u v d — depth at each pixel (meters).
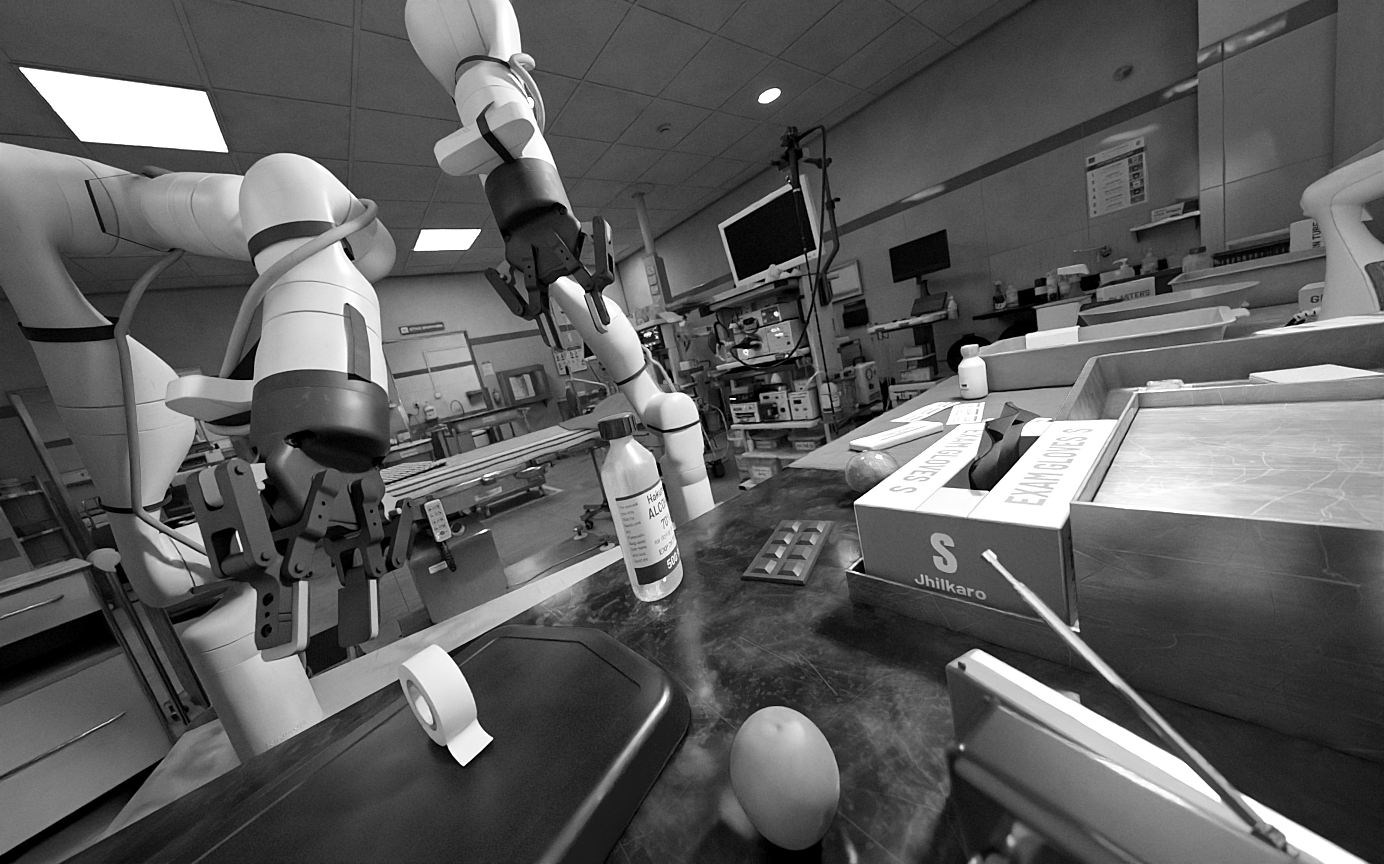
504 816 0.213
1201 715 0.208
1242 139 2.224
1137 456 0.290
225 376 0.308
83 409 0.443
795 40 2.810
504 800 0.221
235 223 0.356
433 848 0.205
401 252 4.745
